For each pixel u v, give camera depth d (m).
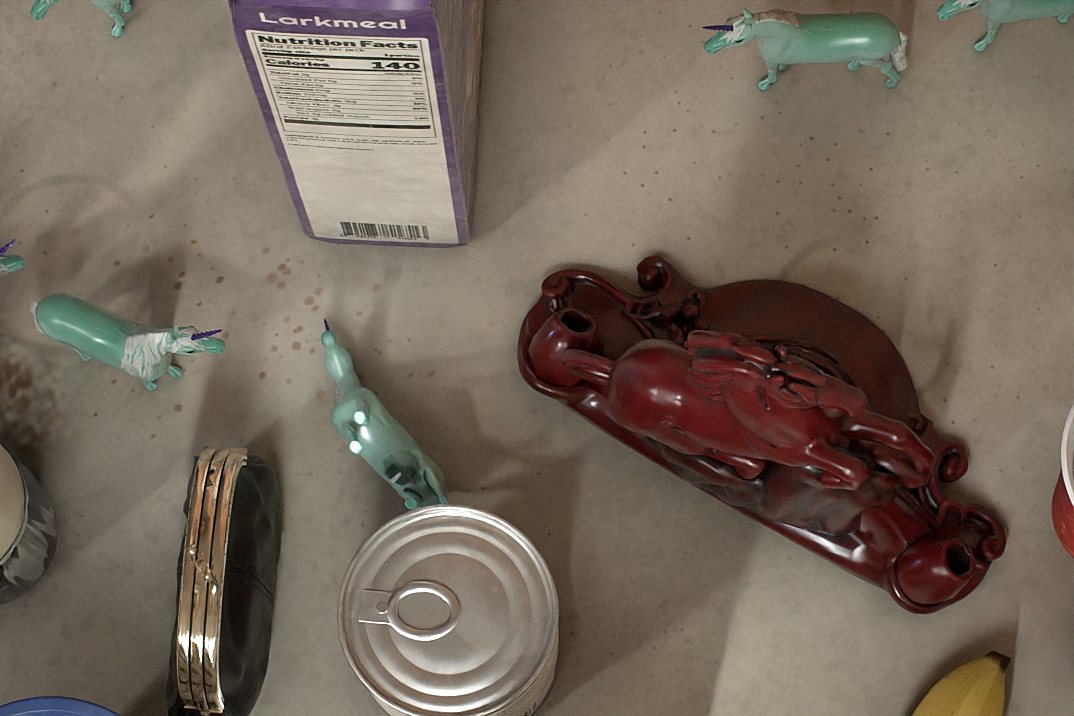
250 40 0.809
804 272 1.031
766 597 1.002
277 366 1.023
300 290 1.030
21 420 1.019
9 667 0.997
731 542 1.007
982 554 0.996
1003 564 1.004
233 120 1.046
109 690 0.995
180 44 1.054
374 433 0.978
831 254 1.033
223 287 1.031
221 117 1.047
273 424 1.018
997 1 0.994
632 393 0.943
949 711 0.960
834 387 0.880
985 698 0.964
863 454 0.958
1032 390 1.020
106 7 1.023
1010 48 1.052
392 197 0.965
